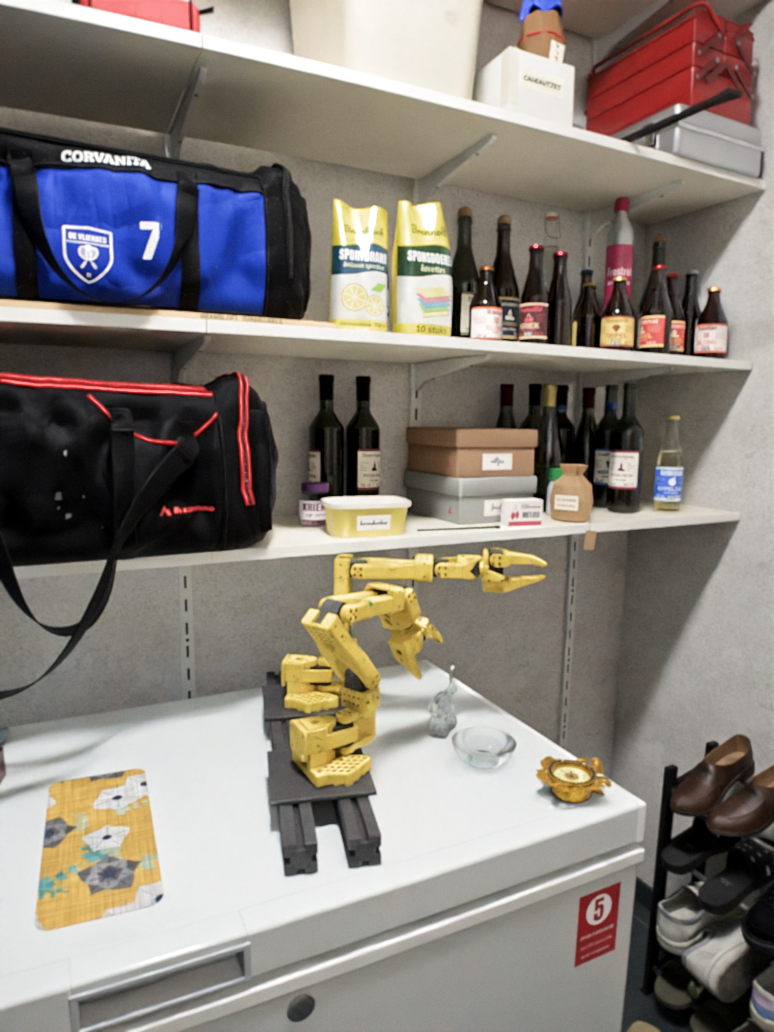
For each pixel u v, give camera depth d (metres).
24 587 1.274
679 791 1.484
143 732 1.122
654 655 1.881
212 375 1.374
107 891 0.737
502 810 0.911
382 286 1.158
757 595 1.586
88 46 0.950
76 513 0.944
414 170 1.442
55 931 0.678
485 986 0.845
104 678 1.363
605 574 1.930
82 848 0.811
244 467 1.051
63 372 1.253
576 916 0.901
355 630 1.600
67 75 1.033
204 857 0.803
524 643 1.834
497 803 0.928
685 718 1.794
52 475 0.908
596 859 0.916
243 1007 0.692
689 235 1.698
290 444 1.467
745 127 1.430
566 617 1.877
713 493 1.681
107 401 0.968
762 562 1.570
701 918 1.477
